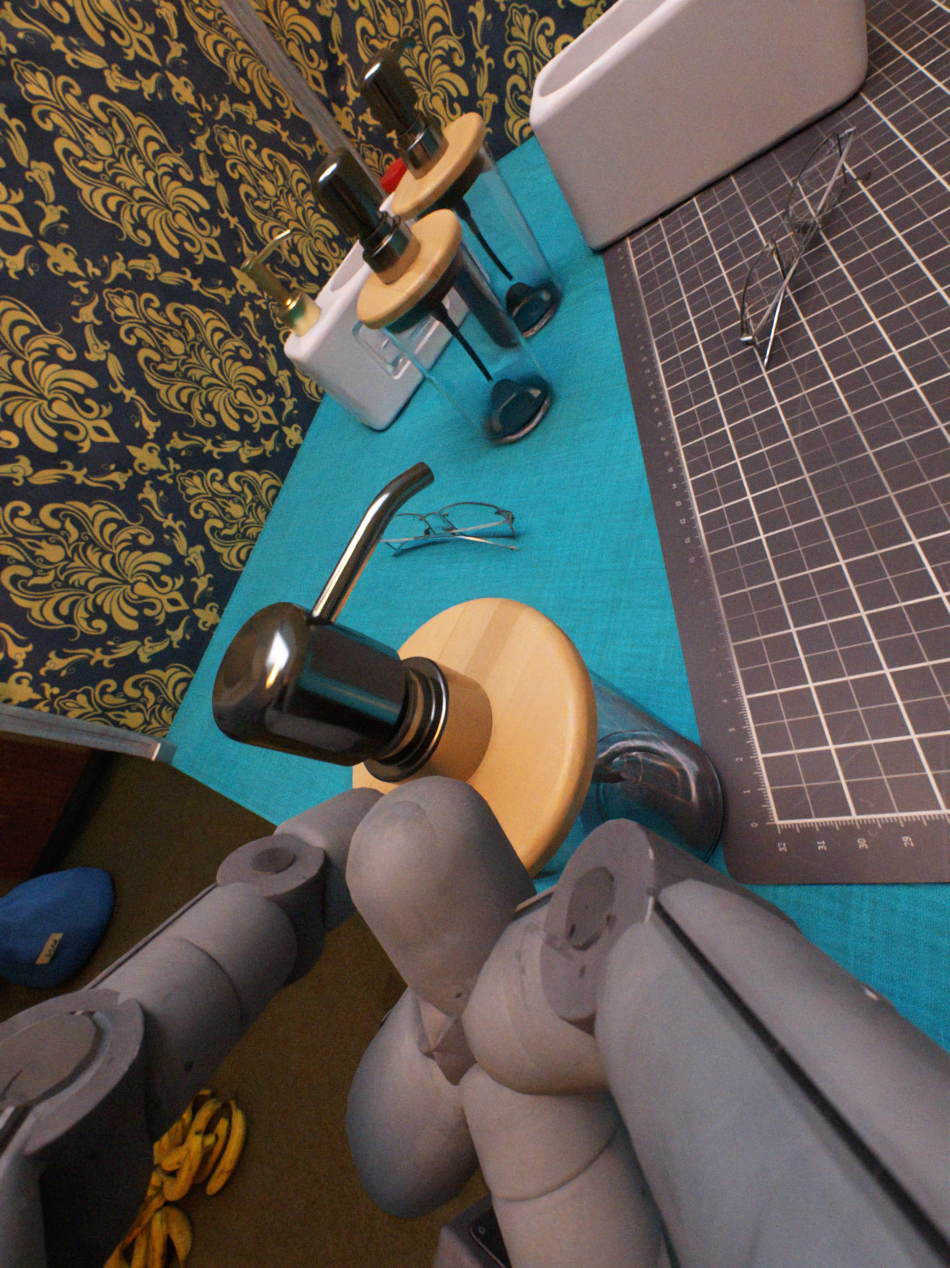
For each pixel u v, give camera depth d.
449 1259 0.286
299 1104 1.168
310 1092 1.164
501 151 0.641
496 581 0.346
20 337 0.450
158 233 0.529
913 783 0.180
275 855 0.084
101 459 0.496
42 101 0.458
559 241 0.480
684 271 0.357
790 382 0.273
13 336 0.447
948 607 0.194
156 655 0.535
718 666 0.235
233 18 0.577
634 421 0.331
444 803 0.063
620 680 0.263
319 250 0.669
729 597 0.245
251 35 0.590
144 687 0.528
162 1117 0.055
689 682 0.239
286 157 0.632
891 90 0.314
